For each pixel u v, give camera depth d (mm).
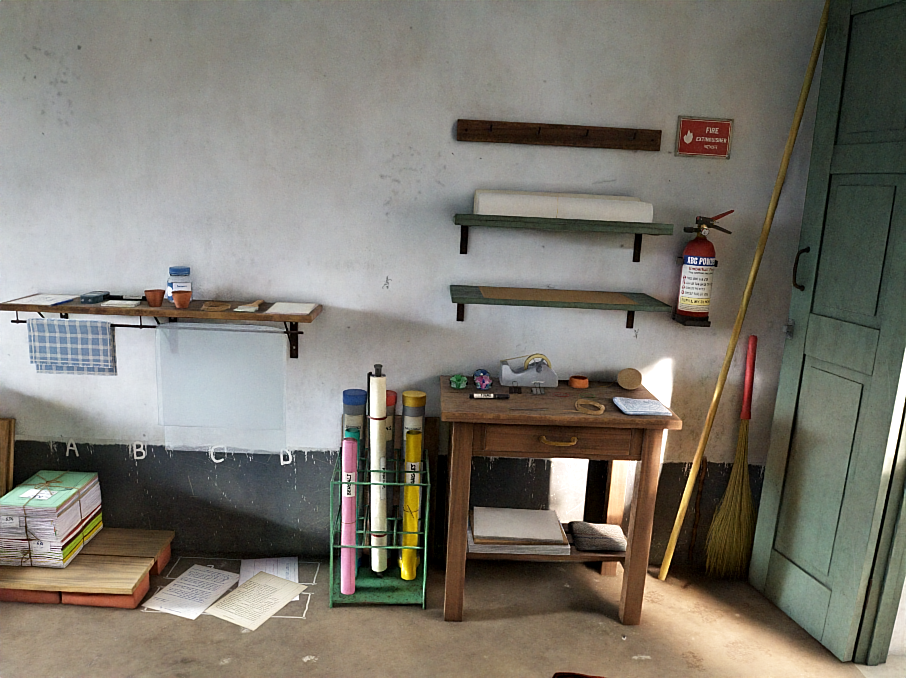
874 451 2055
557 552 2360
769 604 2501
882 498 2050
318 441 2621
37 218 2426
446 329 2541
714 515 2624
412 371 2571
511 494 2681
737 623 2379
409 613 2366
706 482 2688
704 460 2668
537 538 2357
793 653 2222
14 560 2329
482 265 2494
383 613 2359
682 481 2685
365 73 2349
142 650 2098
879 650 2155
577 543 2410
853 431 2141
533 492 2682
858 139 2116
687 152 2420
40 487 2440
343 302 2512
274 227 2451
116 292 2488
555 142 2392
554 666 2125
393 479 2639
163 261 2468
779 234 2492
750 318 2555
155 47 2316
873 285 2064
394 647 2182
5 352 2525
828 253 2239
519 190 2442
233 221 2444
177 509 2668
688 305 2420
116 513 2667
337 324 2529
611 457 2229
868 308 2083
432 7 2309
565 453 2224
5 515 2301
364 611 2365
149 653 2087
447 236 2470
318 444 2624
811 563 2313
